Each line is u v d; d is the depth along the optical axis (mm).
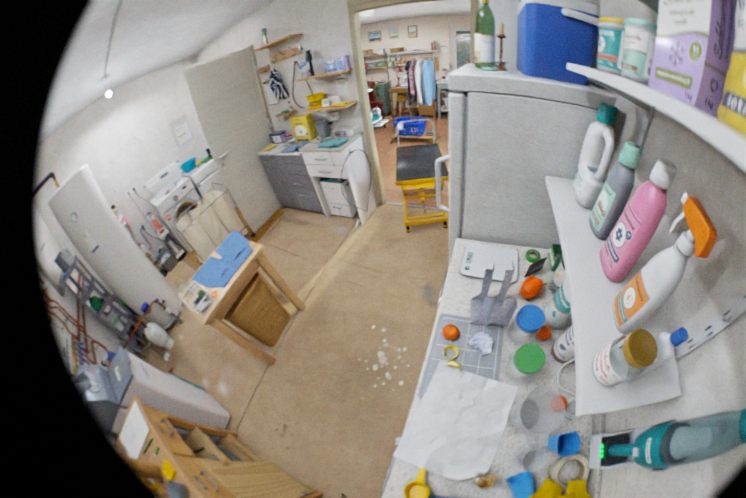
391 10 3199
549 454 342
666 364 228
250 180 2168
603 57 396
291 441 780
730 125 110
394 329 1514
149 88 1230
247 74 1771
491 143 746
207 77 1318
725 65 107
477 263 887
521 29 667
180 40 1014
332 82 1863
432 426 448
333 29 1532
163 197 1553
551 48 576
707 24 94
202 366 994
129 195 1233
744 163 69
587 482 236
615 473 193
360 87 1845
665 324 290
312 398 1055
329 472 670
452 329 657
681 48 160
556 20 512
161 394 362
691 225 194
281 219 2509
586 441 343
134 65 700
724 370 111
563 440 358
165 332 993
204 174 2105
